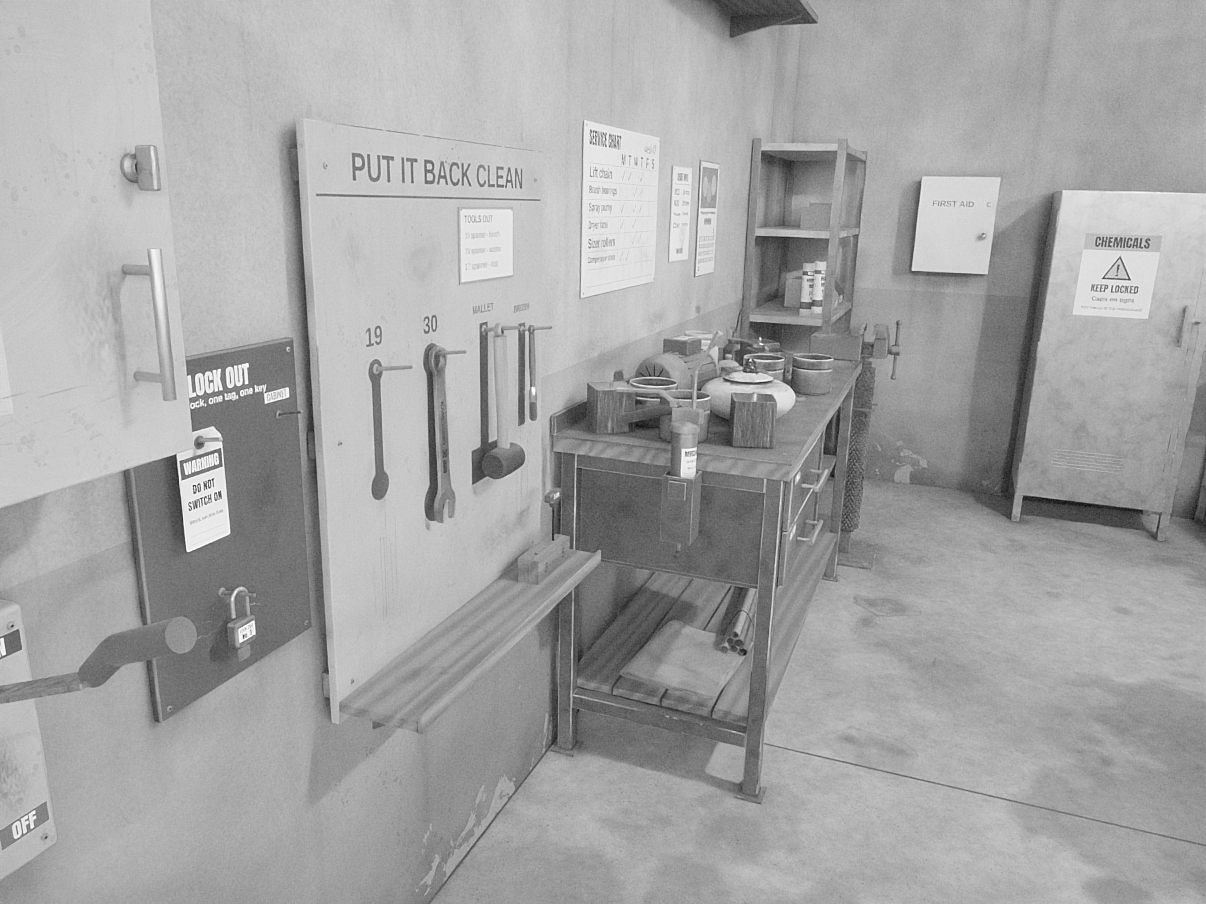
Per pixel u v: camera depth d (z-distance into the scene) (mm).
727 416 2353
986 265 4461
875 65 4564
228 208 1185
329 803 1559
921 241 4542
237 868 1356
